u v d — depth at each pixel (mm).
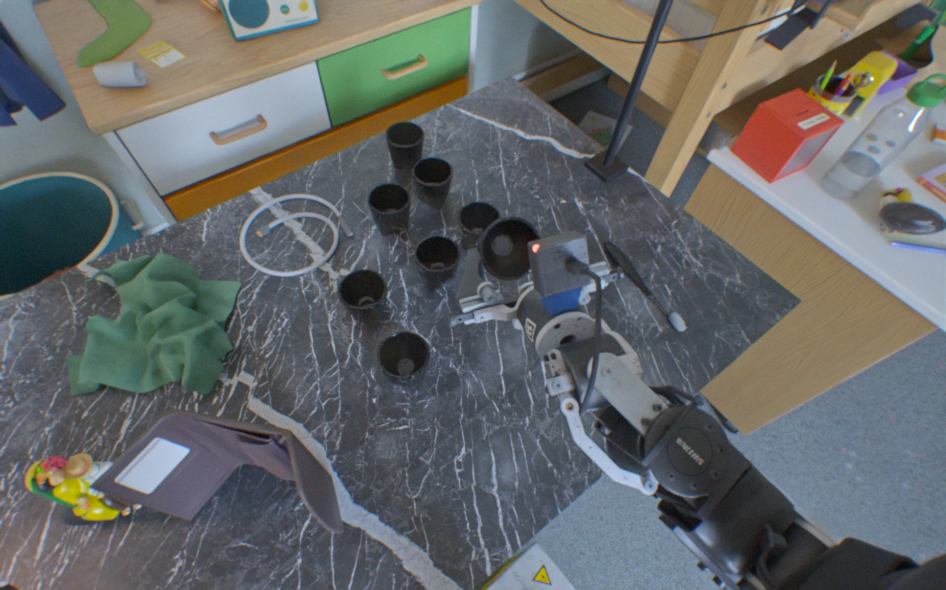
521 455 628
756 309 758
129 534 566
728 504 350
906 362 1564
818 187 950
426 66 1072
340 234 813
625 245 818
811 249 936
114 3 978
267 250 791
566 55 2080
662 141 995
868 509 1322
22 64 960
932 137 1037
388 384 674
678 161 994
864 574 257
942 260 861
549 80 2049
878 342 917
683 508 360
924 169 986
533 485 609
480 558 564
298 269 772
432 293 756
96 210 1279
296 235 809
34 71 1074
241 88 904
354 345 704
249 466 611
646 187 892
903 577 224
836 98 947
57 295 734
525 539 576
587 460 627
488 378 683
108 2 979
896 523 1305
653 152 2061
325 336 711
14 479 594
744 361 1219
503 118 985
